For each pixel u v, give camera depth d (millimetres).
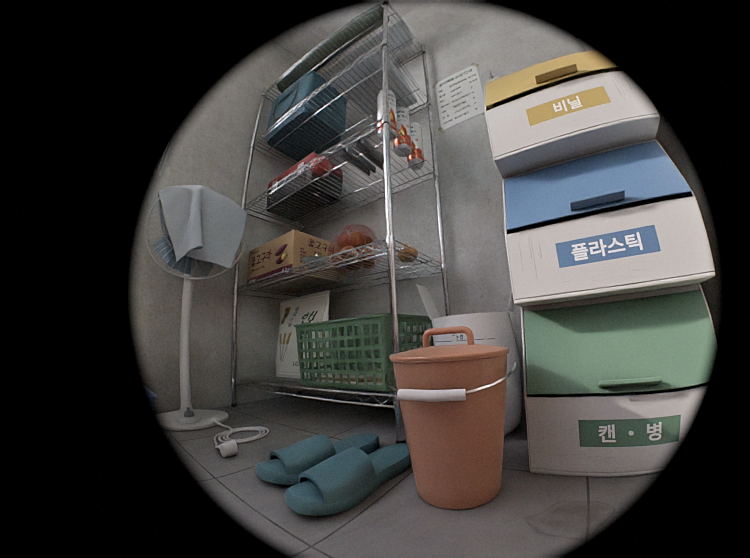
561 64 497
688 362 330
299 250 972
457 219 998
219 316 1040
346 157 923
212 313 1015
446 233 1015
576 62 473
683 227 346
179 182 927
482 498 341
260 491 381
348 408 964
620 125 409
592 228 417
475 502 337
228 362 1043
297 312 1133
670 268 352
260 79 1294
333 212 1370
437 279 1011
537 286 452
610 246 400
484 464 345
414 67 1221
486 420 350
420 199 1096
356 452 423
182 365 755
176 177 914
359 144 856
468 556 243
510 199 524
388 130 730
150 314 800
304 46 1475
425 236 1062
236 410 937
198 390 916
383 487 409
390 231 672
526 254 467
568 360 428
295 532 284
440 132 1087
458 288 962
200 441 579
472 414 343
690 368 325
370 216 1229
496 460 360
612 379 379
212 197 849
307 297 1127
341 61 1576
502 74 971
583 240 422
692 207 338
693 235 337
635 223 384
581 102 440
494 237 917
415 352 391
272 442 617
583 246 421
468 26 1088
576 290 420
